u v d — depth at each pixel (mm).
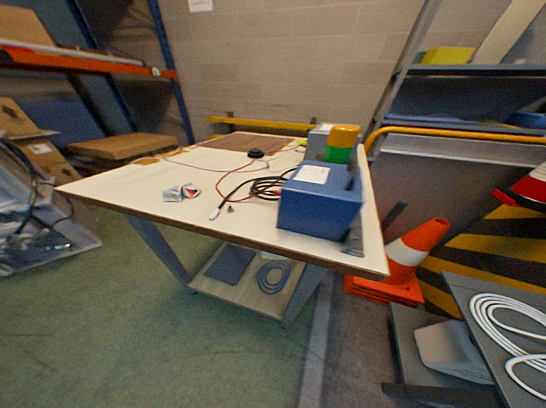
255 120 2063
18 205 874
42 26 1202
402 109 1657
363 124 1839
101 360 704
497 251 670
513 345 391
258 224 294
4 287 942
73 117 2641
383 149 775
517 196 502
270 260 963
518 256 601
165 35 1795
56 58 1209
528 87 1336
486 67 1044
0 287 942
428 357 585
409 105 1621
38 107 2330
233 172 479
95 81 2502
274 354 738
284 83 1808
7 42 1070
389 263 815
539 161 647
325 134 463
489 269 676
